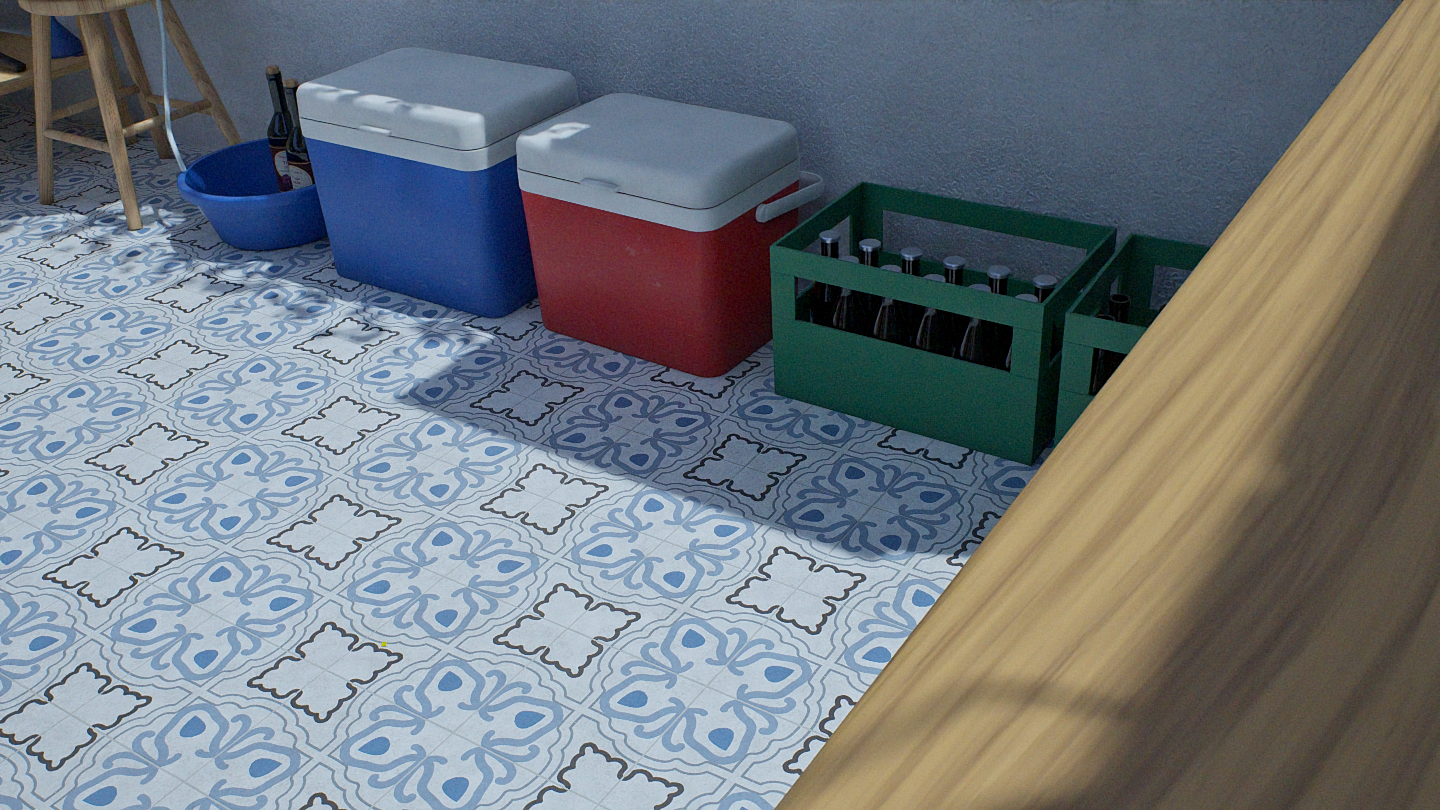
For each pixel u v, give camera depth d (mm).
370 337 2300
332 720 1500
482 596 1677
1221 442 270
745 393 2076
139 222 2763
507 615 1643
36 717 1527
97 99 2921
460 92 2275
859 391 1974
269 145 2721
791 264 1938
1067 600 230
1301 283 328
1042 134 2004
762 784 1389
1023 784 195
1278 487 256
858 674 1524
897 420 1959
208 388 2172
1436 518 245
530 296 2382
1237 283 330
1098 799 192
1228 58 1808
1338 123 422
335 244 2477
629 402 2070
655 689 1518
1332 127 419
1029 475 1848
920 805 193
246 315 2396
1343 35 1718
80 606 1699
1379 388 285
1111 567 237
